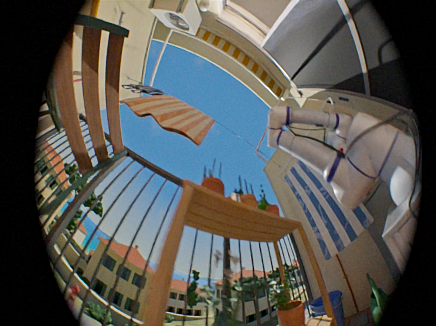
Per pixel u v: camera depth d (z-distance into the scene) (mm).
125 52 433
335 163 258
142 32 475
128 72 628
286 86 1401
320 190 502
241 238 447
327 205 421
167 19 540
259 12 767
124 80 626
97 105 98
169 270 98
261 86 1852
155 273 83
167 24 641
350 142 180
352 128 161
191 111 877
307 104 1153
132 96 887
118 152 239
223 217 324
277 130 611
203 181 417
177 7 381
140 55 666
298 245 765
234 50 1195
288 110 513
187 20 564
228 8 579
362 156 132
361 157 136
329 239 328
